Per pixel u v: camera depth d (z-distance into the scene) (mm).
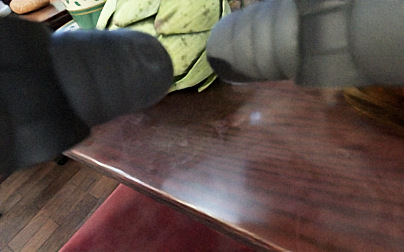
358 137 116
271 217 97
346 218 91
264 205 101
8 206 916
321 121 128
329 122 126
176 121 152
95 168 158
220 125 141
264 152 121
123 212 361
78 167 994
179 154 131
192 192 112
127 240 329
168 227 332
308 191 101
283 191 104
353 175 103
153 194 128
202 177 117
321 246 86
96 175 942
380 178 99
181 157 129
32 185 971
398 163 103
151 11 107
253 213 99
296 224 93
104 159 140
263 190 106
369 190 97
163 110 163
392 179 98
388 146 109
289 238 90
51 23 437
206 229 318
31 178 1002
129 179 128
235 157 122
